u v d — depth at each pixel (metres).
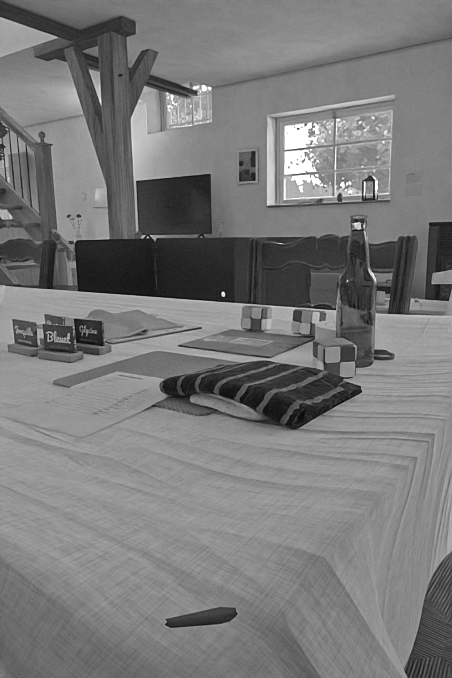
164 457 0.500
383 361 0.841
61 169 8.372
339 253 1.380
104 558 0.322
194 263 2.245
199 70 5.843
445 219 5.291
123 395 0.678
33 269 5.466
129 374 0.779
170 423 0.587
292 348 0.945
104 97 4.572
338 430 0.537
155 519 0.382
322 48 5.205
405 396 0.626
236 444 0.525
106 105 4.575
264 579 0.312
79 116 7.945
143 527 0.368
